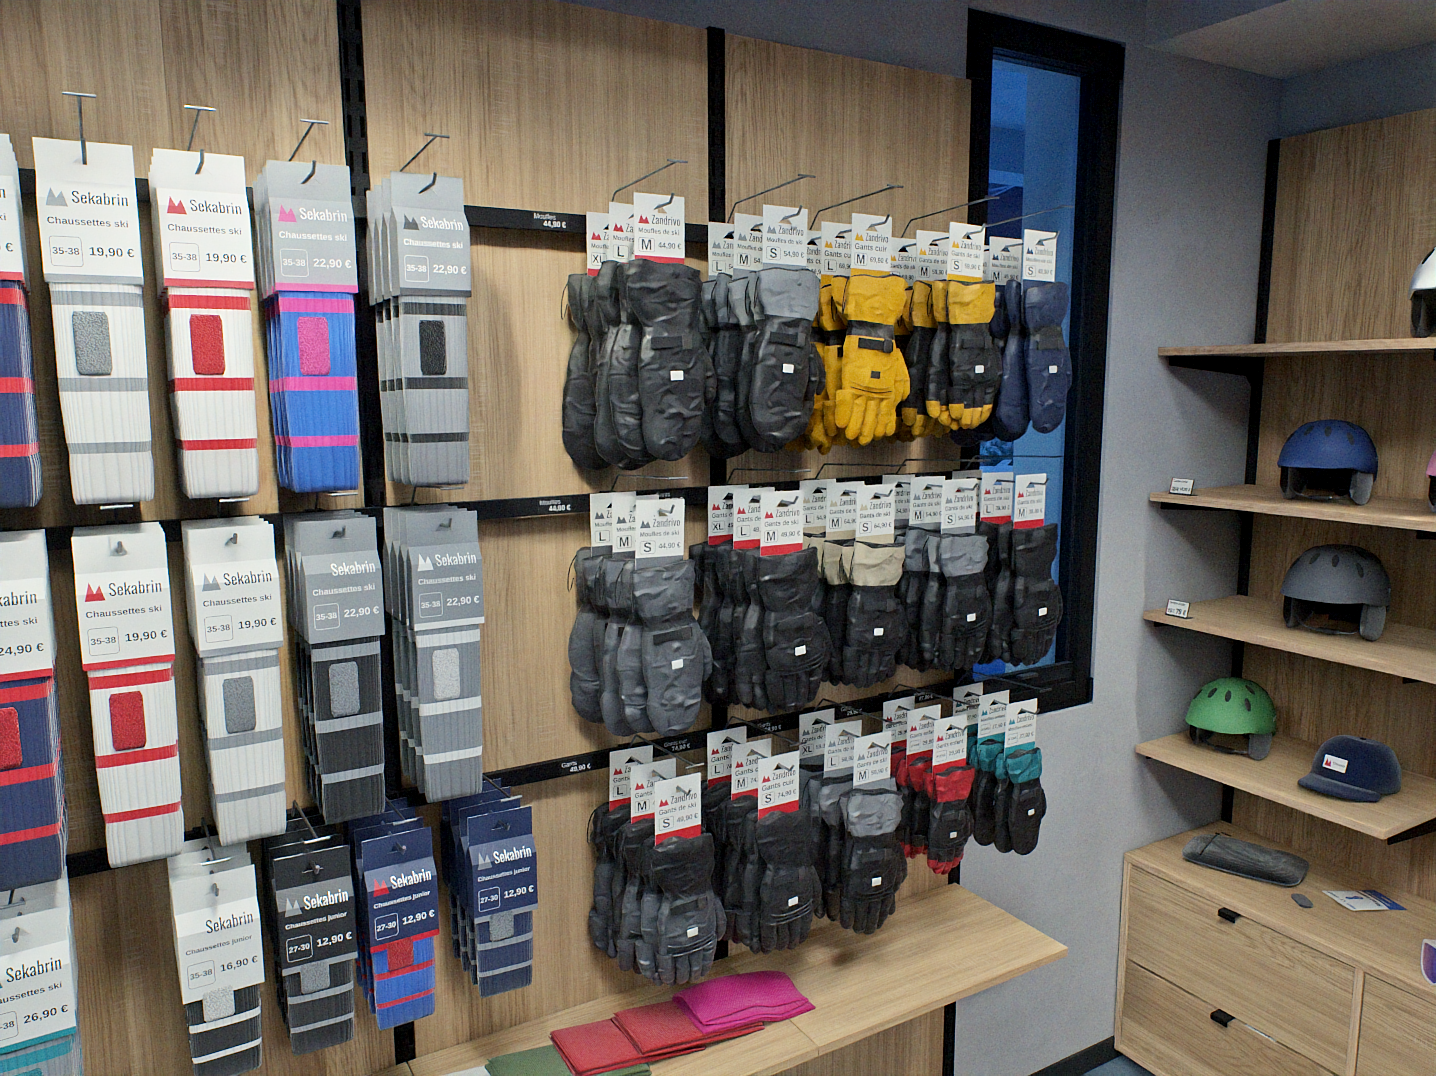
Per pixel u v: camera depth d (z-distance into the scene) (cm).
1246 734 273.7
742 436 179.9
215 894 135.2
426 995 154.0
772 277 164.7
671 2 183.6
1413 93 246.1
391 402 149.8
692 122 183.5
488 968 158.6
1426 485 246.0
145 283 144.6
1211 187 263.4
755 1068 175.5
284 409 138.4
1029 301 194.6
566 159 172.8
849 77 198.9
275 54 149.2
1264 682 284.8
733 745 186.5
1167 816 287.1
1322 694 271.3
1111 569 262.3
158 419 147.5
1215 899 255.9
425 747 149.4
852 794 188.1
